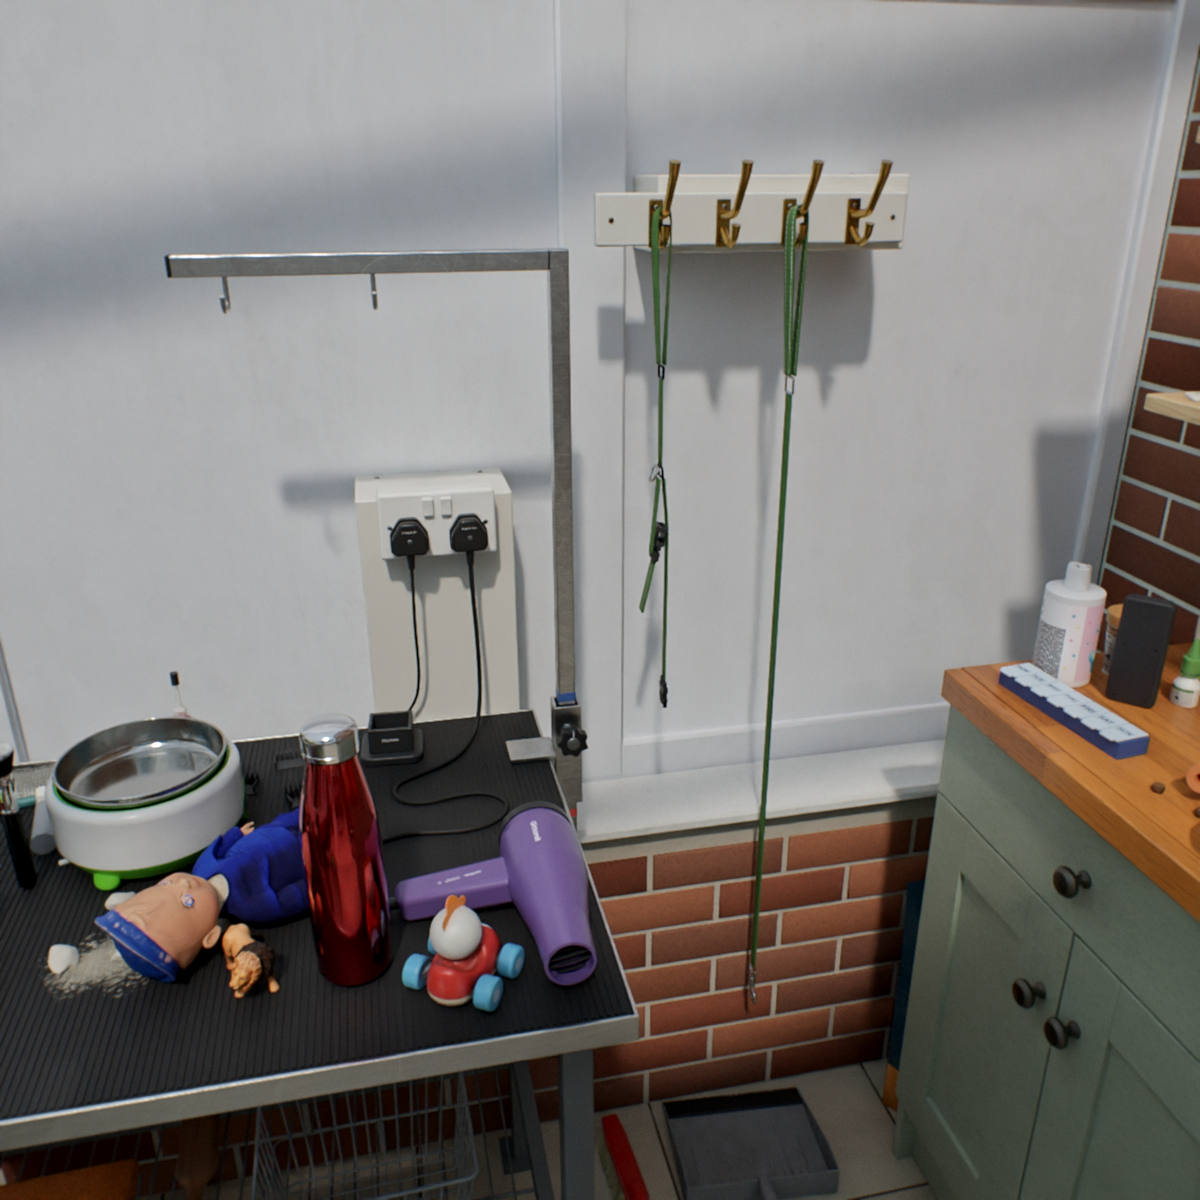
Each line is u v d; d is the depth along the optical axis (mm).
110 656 1437
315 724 881
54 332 1273
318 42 1221
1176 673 1338
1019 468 1641
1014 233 1495
